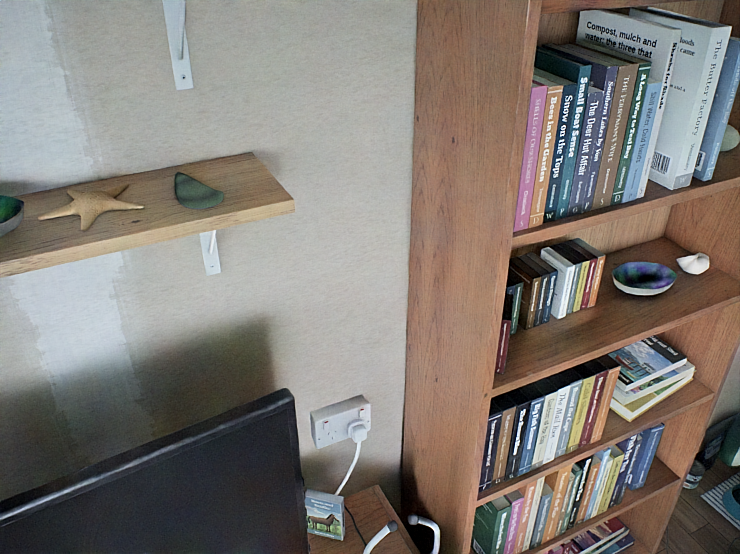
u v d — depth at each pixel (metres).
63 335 0.907
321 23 0.854
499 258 0.858
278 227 0.980
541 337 1.108
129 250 0.890
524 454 1.161
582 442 1.241
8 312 0.855
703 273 1.278
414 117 0.972
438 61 0.874
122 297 0.920
